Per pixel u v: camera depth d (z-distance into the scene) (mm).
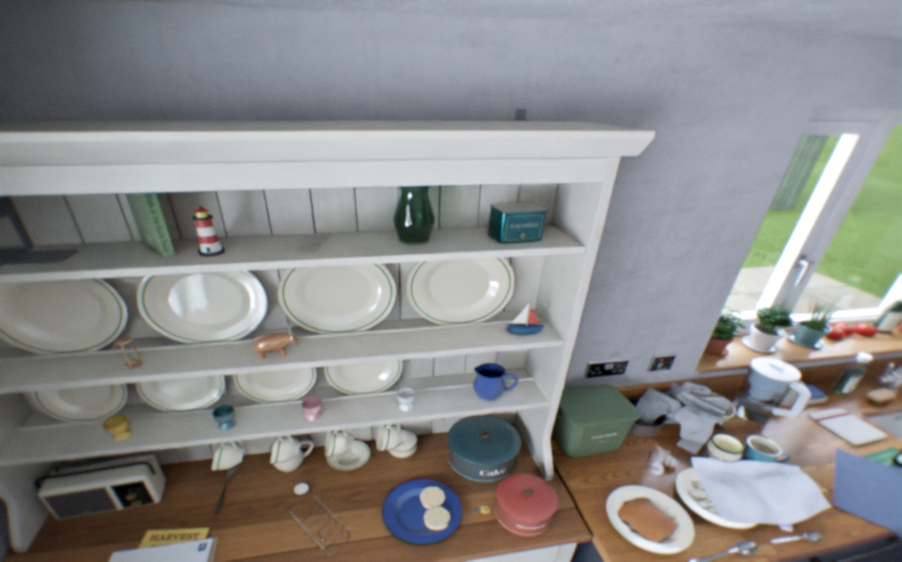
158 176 731
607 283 1304
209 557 1074
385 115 948
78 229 932
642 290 1343
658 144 1094
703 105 1060
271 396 1202
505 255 945
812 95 1095
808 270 1670
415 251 924
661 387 1583
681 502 1231
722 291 1404
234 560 1072
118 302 998
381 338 1106
